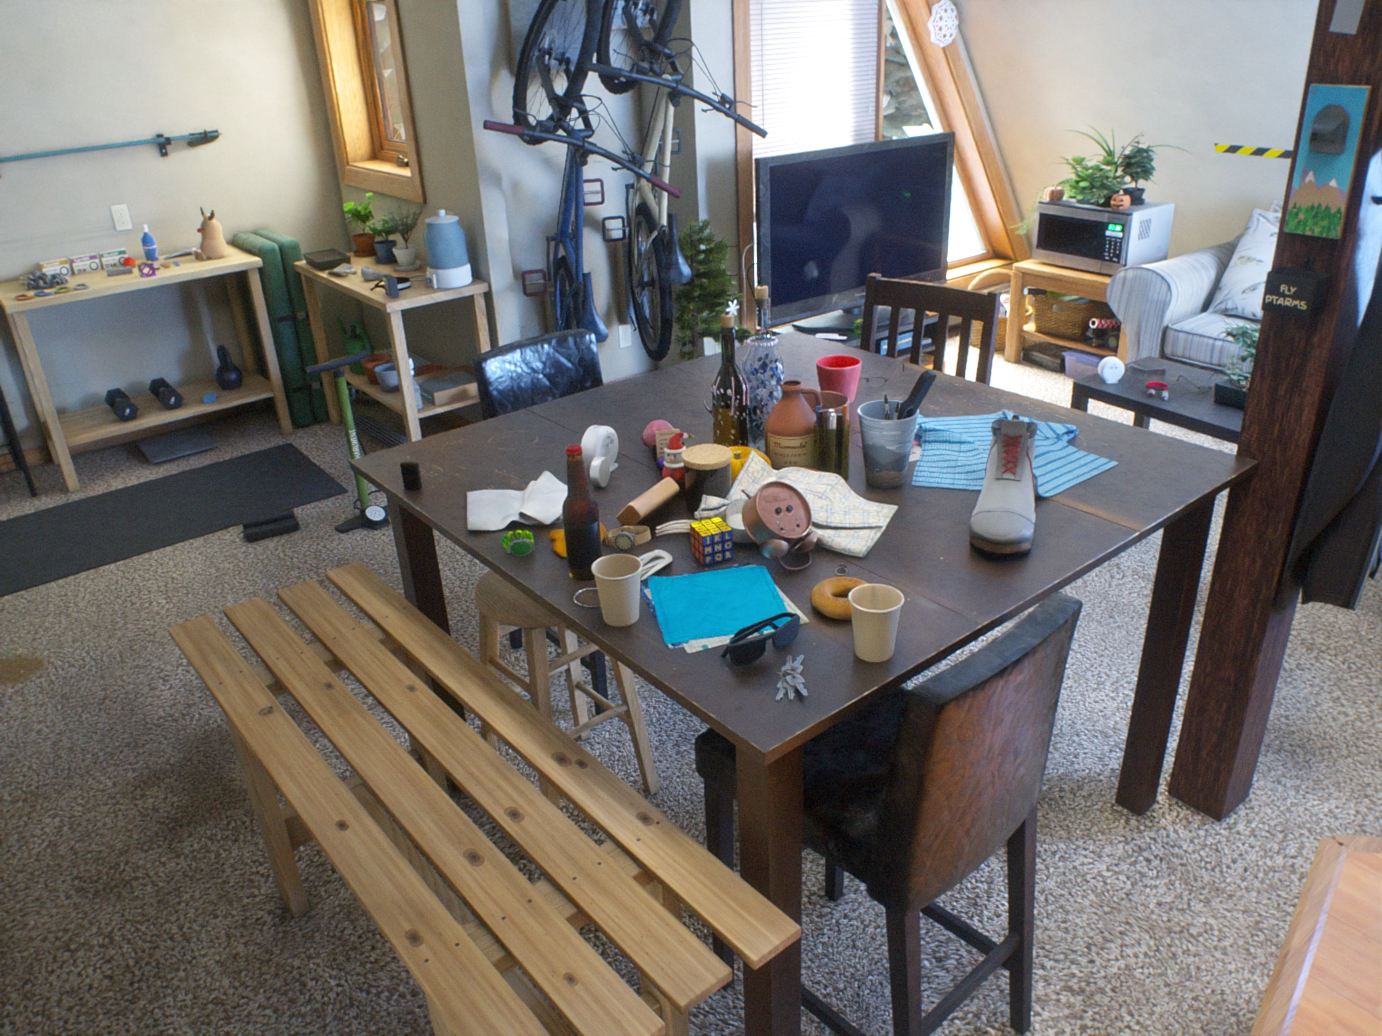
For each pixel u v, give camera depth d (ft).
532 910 4.989
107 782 9.117
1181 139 16.355
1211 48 14.741
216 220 16.489
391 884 5.174
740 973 7.052
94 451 16.443
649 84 15.744
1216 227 17.248
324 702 6.590
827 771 5.754
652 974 4.626
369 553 12.856
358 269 15.243
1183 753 8.165
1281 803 8.242
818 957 7.141
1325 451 6.537
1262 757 8.747
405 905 5.047
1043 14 16.317
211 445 16.210
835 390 8.175
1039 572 5.764
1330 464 6.512
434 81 13.609
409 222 15.619
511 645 10.806
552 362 9.778
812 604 5.488
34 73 14.378
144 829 8.558
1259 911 7.286
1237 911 7.298
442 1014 4.521
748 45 15.213
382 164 16.479
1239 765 7.912
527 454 7.617
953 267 20.433
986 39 17.531
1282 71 14.249
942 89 18.424
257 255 15.736
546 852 5.333
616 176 16.245
